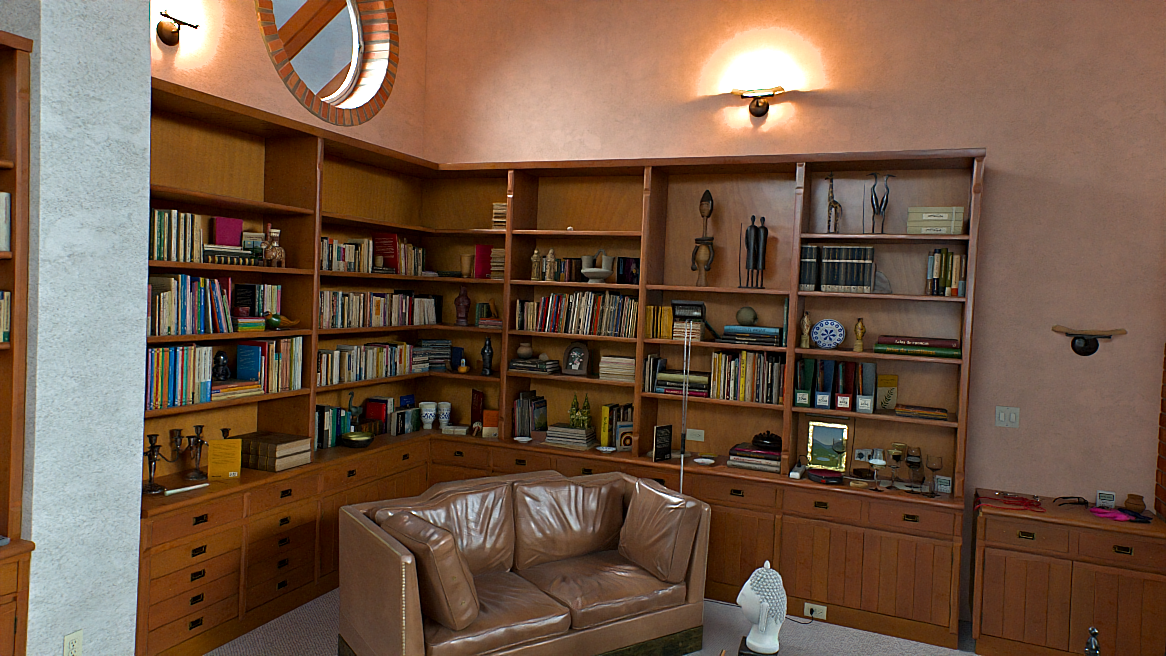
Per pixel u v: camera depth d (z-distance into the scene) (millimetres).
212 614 3788
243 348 4110
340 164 5077
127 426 3321
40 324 2979
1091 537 3926
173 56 3946
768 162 4537
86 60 3090
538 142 5548
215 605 3801
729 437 5047
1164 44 4163
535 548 3979
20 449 2992
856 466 4755
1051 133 4354
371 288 5429
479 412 5574
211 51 4148
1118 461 4261
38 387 2985
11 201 2959
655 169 4914
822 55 4804
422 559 3163
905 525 4245
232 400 3893
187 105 3733
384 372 5039
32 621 3024
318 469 4369
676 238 5163
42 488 3022
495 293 5690
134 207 3296
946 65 4546
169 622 3573
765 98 4937
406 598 3071
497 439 5263
